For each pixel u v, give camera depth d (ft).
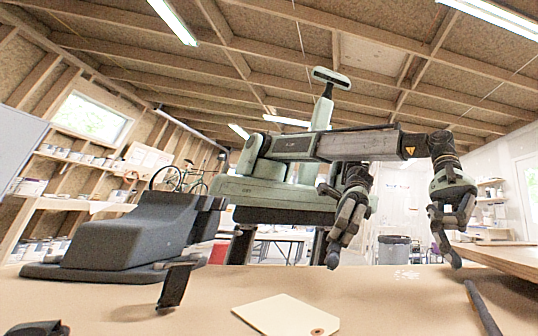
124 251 0.748
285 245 11.340
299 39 6.695
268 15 5.869
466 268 1.413
